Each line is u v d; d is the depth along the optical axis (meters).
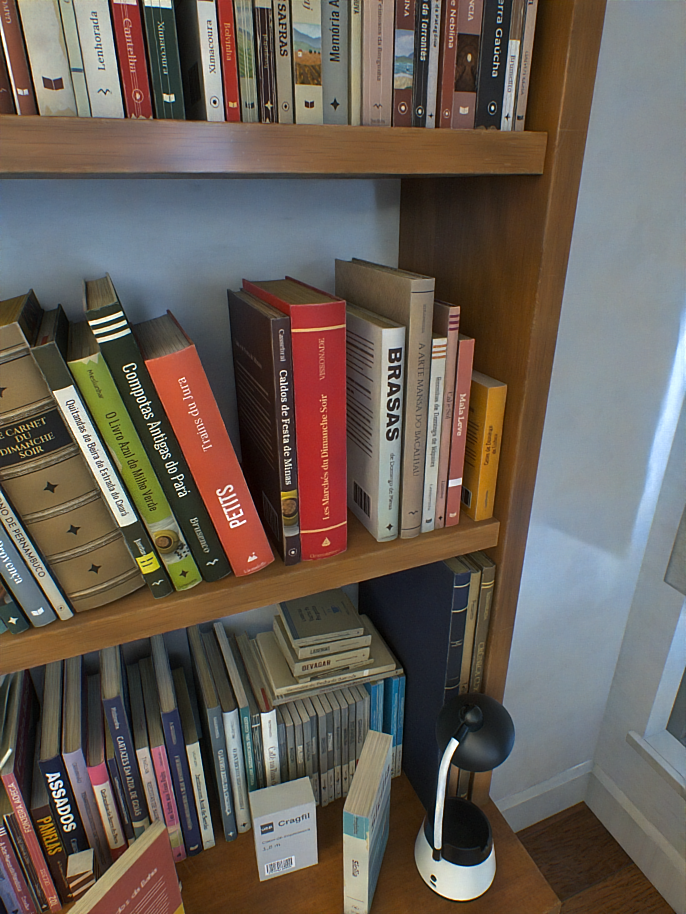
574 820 1.645
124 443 0.508
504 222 0.612
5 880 0.756
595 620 1.388
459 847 0.835
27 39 0.380
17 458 0.482
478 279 0.670
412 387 0.599
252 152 0.446
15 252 0.659
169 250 0.719
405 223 0.801
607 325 1.042
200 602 0.588
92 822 0.763
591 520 1.237
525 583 1.234
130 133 0.412
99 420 0.494
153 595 0.577
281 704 0.864
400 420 0.616
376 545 0.664
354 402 0.665
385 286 0.607
